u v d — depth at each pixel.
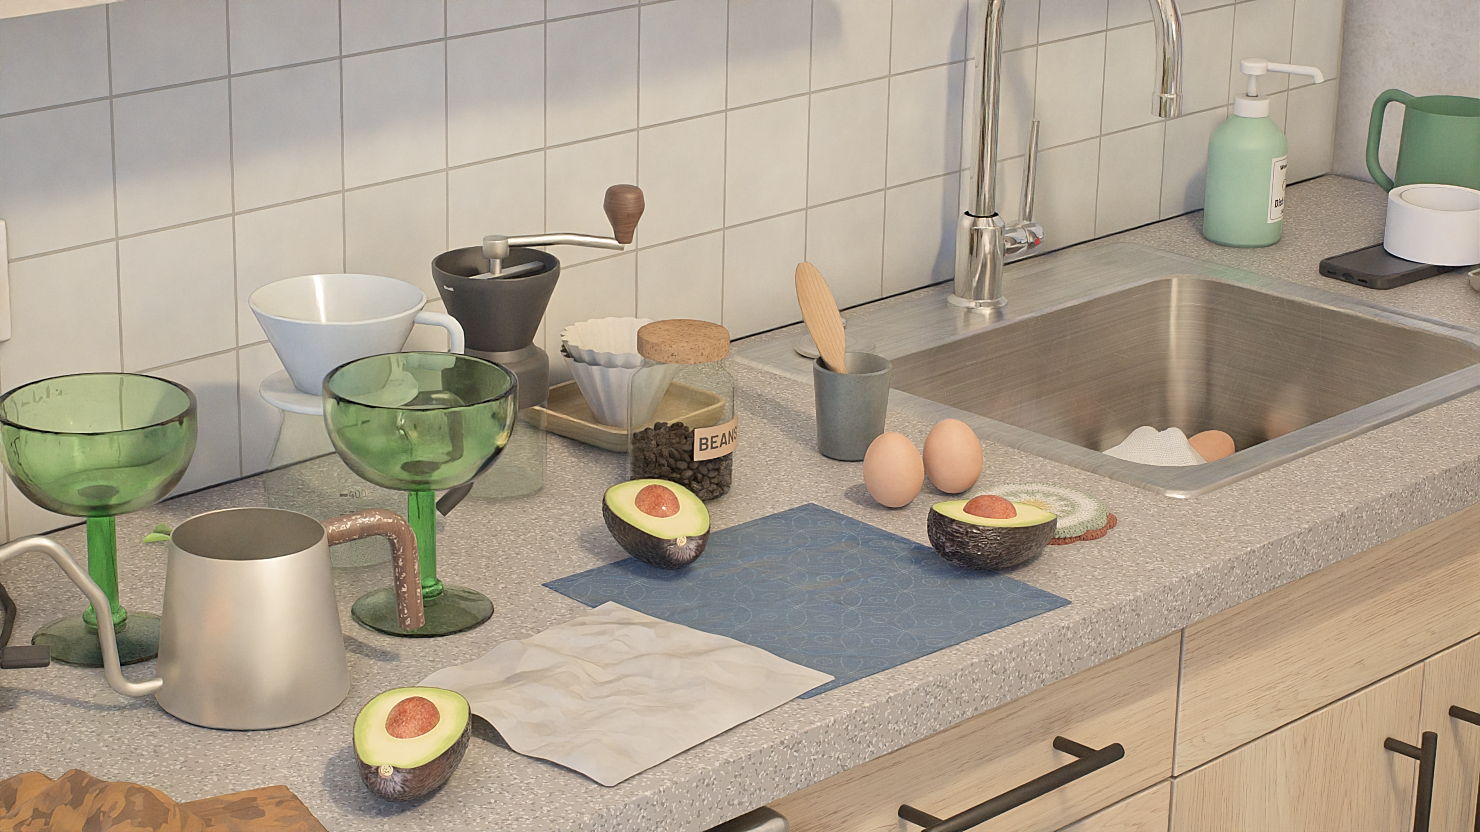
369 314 2.224
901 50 2.780
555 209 2.528
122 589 2.153
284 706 1.939
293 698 1.941
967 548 2.176
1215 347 2.933
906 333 2.737
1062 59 2.944
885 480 2.307
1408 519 2.416
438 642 2.076
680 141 2.611
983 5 2.730
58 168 2.184
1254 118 3.007
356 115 2.360
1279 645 2.403
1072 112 2.974
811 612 2.136
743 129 2.661
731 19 2.620
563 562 2.216
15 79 2.142
